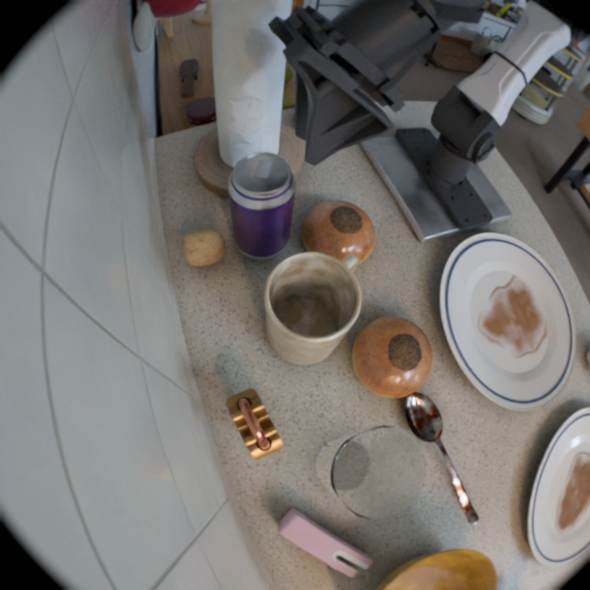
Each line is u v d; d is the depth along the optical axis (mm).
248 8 227
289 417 345
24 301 72
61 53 97
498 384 367
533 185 1920
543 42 248
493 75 309
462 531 304
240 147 402
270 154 324
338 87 210
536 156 2089
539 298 436
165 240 408
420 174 484
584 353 416
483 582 236
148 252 301
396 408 360
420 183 475
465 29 2673
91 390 104
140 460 126
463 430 356
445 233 445
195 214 428
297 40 166
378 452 339
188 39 869
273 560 279
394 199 475
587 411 357
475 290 426
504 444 352
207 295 387
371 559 268
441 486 327
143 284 249
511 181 539
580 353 415
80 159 138
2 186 62
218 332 372
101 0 150
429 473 333
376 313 402
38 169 88
